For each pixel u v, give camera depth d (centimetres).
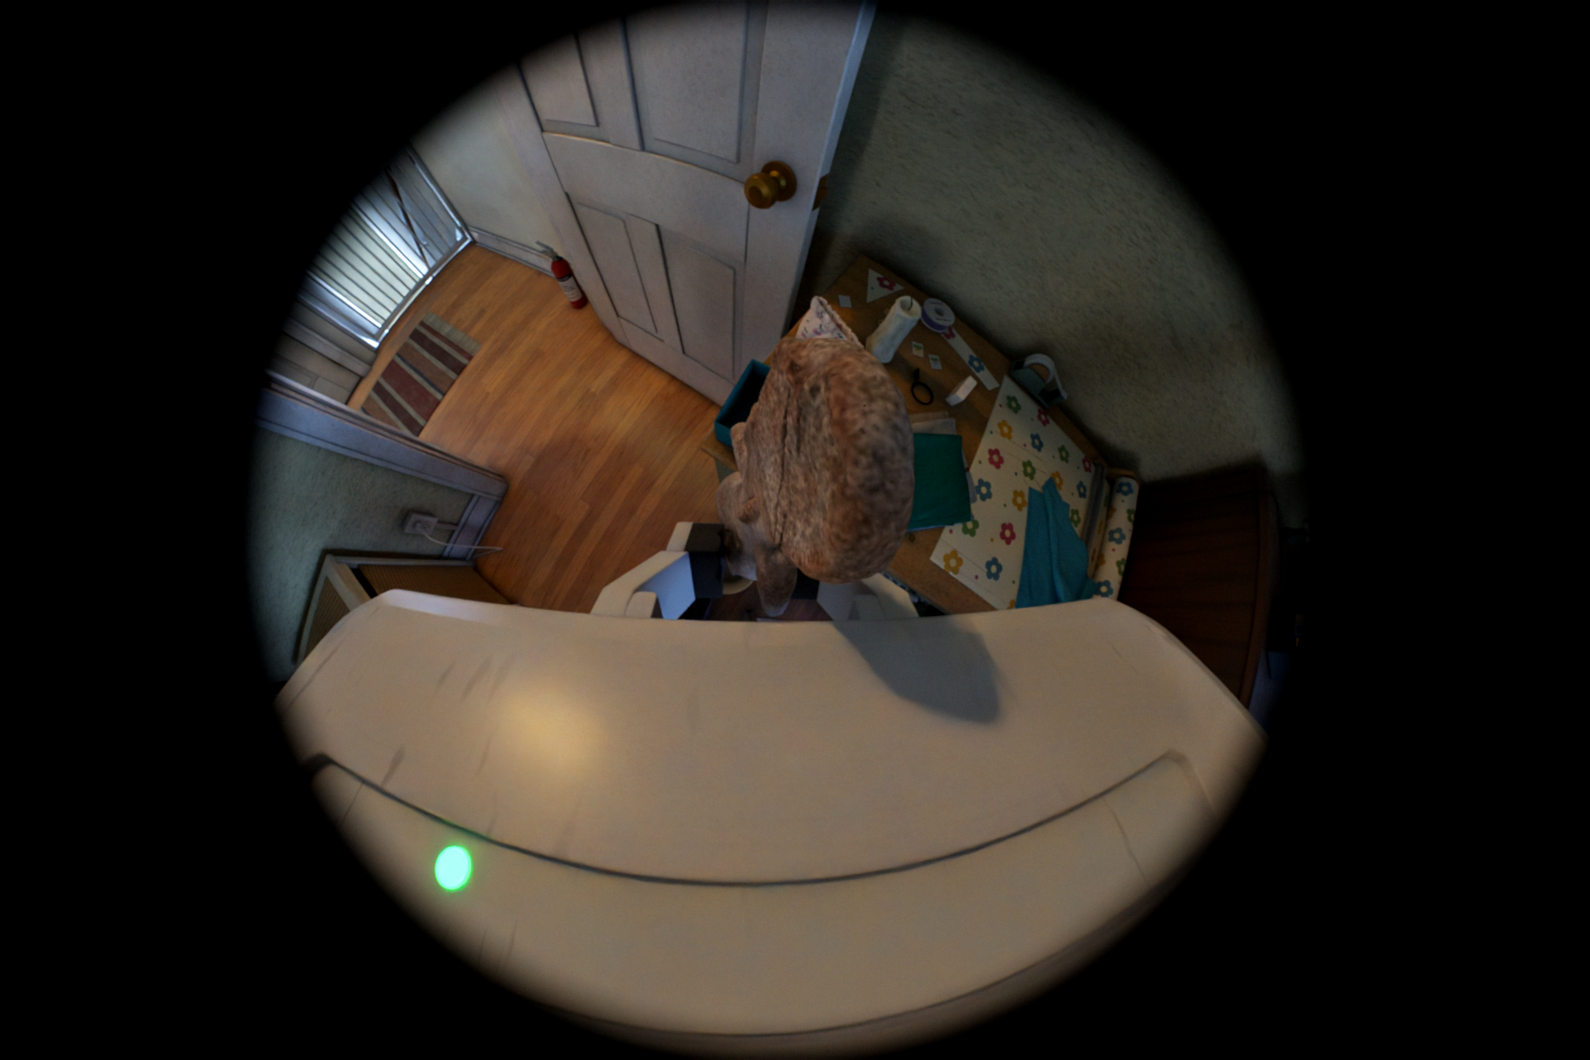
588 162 39.0
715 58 18.0
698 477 119.6
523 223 90.1
